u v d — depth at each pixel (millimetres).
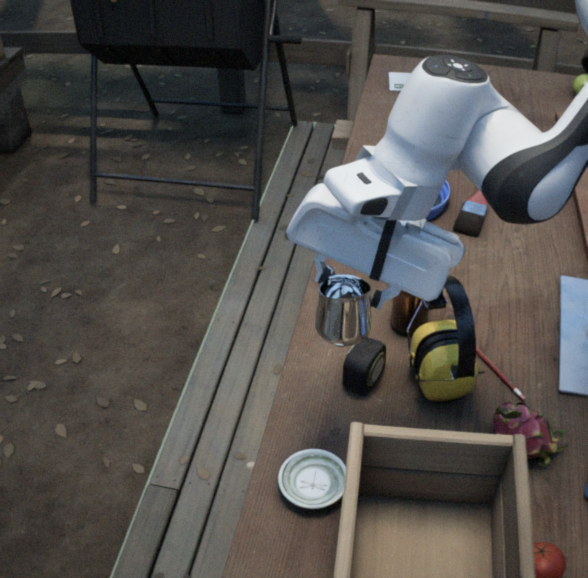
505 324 1193
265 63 2456
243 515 940
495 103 748
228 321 2285
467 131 726
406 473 872
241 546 906
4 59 2893
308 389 1100
